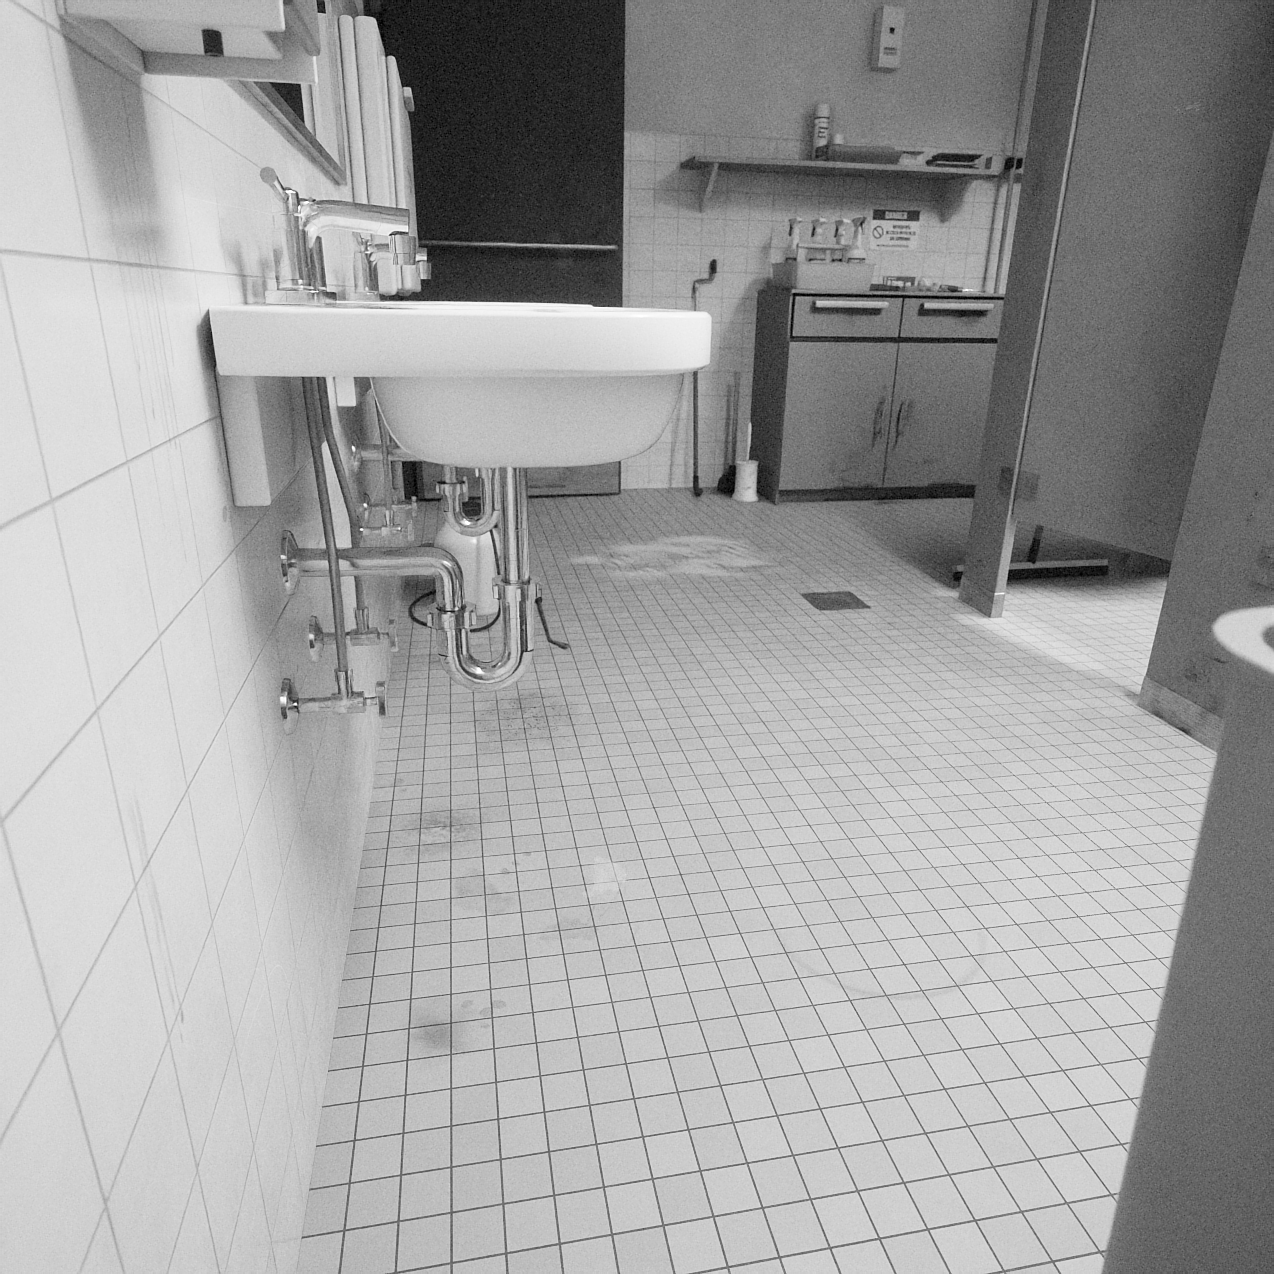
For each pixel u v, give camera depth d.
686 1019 1.141
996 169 4.080
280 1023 0.830
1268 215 1.670
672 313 0.754
